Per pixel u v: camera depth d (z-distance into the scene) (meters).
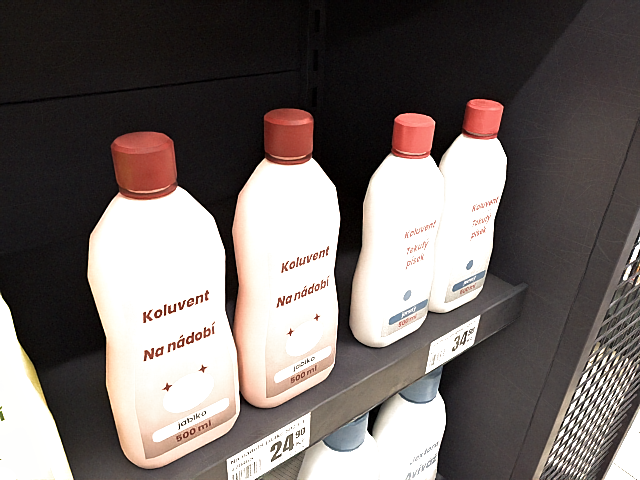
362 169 0.708
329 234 0.348
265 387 0.378
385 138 0.654
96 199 0.608
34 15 0.494
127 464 0.351
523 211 0.524
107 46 0.545
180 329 0.304
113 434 0.371
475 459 0.691
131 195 0.263
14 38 0.492
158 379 0.309
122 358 0.298
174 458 0.349
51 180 0.567
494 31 0.493
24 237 0.576
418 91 0.589
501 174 0.457
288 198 0.315
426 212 0.409
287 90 0.708
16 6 0.482
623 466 1.836
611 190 0.448
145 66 0.578
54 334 0.461
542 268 0.525
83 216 0.607
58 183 0.573
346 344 0.465
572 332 0.520
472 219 0.460
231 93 0.658
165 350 0.304
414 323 0.471
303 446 0.396
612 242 0.462
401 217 0.394
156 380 0.309
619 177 0.442
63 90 0.537
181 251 0.281
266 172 0.315
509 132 0.511
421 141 0.380
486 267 0.513
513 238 0.543
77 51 0.529
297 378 0.393
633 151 0.427
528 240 0.529
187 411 0.335
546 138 0.482
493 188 0.458
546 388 0.566
